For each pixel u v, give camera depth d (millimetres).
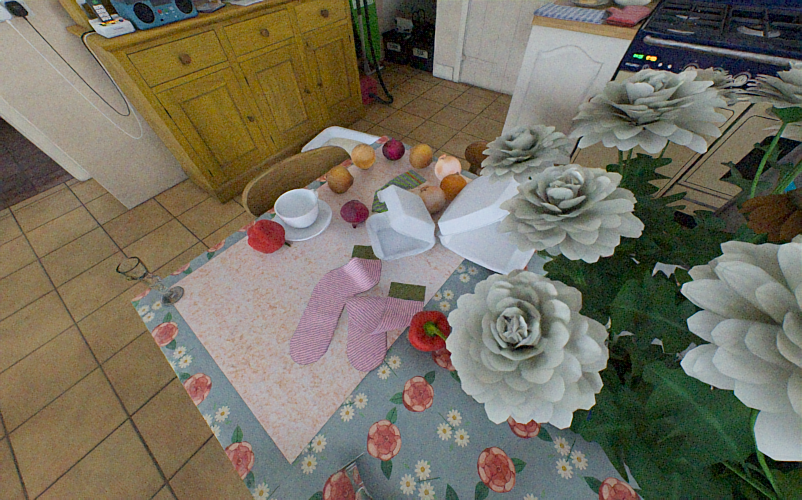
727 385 103
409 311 579
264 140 1958
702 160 1395
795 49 1087
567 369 135
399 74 3194
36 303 1497
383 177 869
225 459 1059
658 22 1216
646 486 235
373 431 465
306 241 719
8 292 1544
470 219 547
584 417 323
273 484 427
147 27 1262
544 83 1600
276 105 1914
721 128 1283
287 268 669
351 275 643
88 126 1589
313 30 1862
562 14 1383
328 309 595
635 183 290
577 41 1395
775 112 221
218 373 528
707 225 323
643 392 215
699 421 176
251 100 1762
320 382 511
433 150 2257
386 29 3306
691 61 1207
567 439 451
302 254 693
